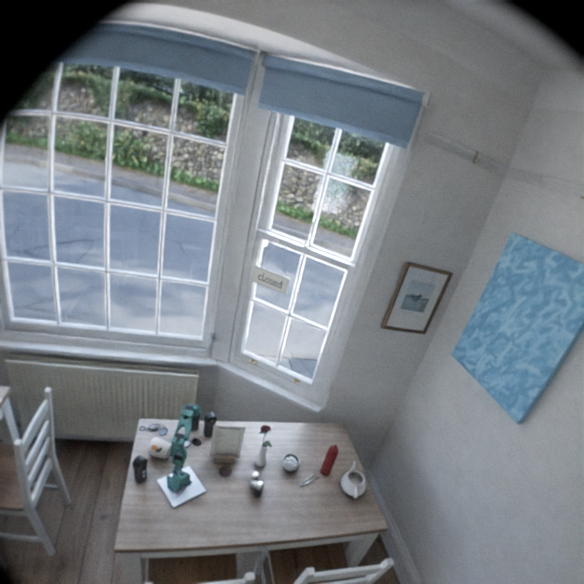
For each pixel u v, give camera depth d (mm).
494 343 1587
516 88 1394
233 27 1133
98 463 2201
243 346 2222
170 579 1371
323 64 1372
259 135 1629
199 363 2186
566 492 1215
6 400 1580
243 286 2011
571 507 1185
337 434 2034
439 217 1664
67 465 2106
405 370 2173
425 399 2097
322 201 1767
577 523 1151
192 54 1345
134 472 1376
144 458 1373
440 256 1787
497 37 1150
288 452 1809
